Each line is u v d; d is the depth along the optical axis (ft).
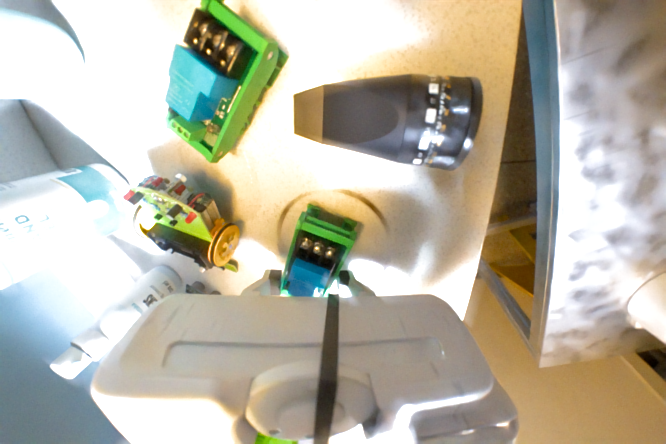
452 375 0.295
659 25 0.535
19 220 0.383
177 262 0.788
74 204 0.484
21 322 0.591
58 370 0.457
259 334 0.348
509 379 2.201
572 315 1.189
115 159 0.603
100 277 0.778
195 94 0.335
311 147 0.497
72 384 0.702
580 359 1.379
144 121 0.527
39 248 0.419
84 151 0.608
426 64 0.379
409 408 0.258
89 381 0.758
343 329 0.374
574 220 0.913
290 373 0.251
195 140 0.421
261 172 0.549
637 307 1.029
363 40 0.377
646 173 0.754
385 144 0.341
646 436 1.478
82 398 0.725
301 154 0.509
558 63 0.657
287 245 0.652
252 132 0.501
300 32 0.385
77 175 0.517
